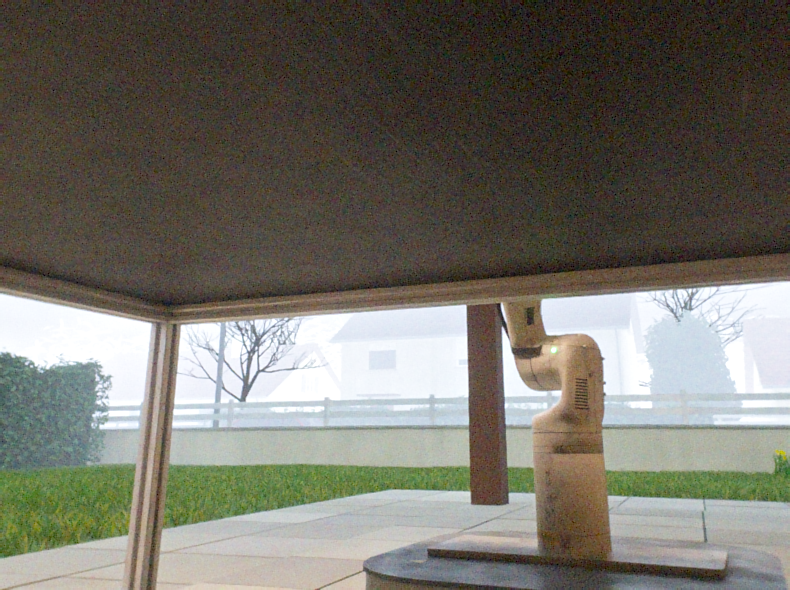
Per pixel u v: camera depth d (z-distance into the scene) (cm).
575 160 52.2
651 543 108.1
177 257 79.8
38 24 35.7
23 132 47.9
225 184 57.0
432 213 64.2
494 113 44.7
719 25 35.7
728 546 106.3
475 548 95.5
